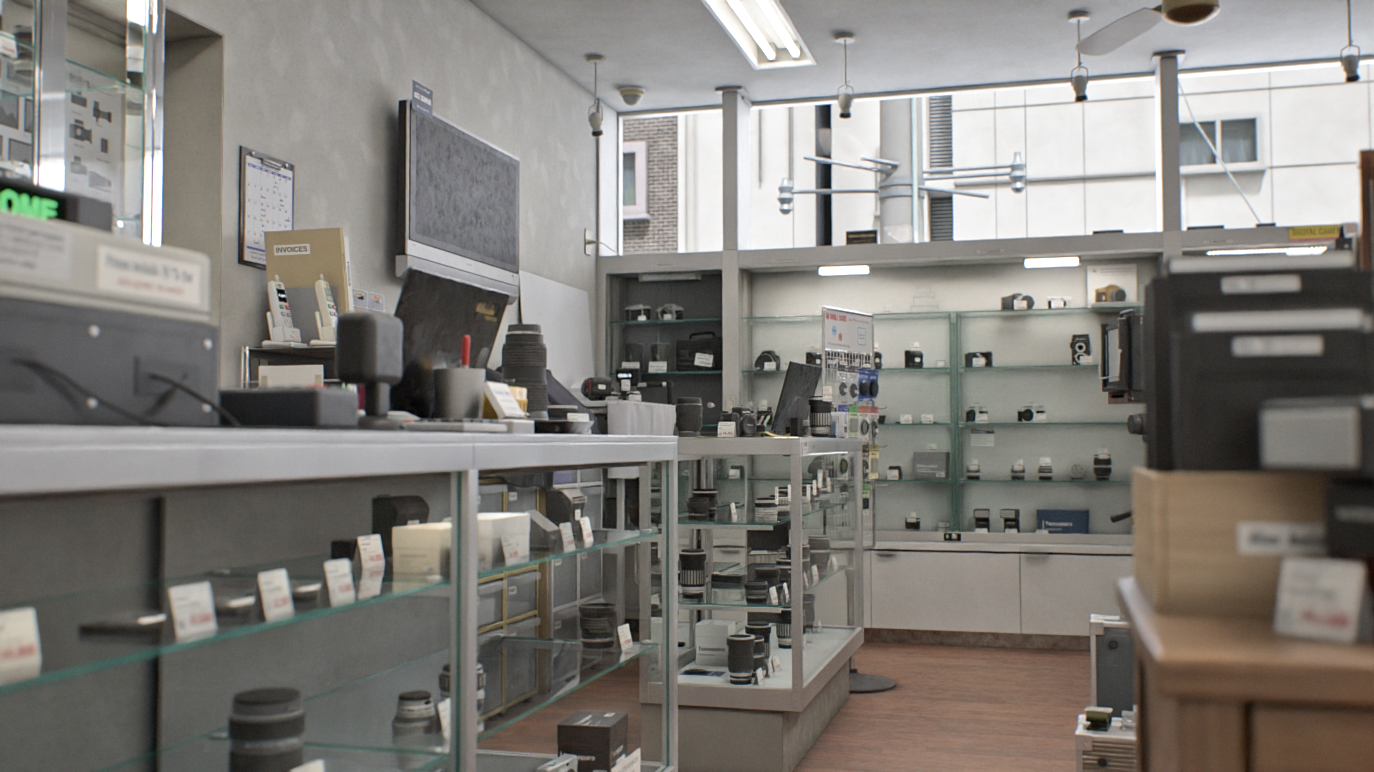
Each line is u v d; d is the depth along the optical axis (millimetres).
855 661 5217
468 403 1771
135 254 1082
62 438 904
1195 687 642
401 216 4112
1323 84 8491
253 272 3455
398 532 1639
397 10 4253
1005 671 4984
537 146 5421
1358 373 790
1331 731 628
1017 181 7632
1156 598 801
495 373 4449
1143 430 3775
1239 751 646
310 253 3413
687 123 9617
